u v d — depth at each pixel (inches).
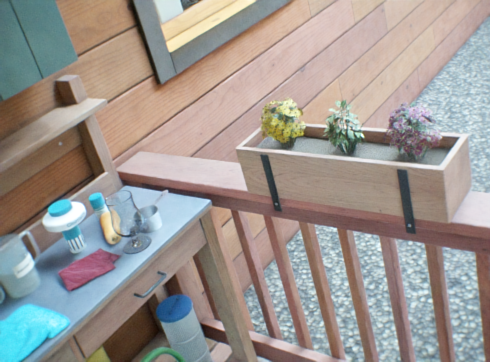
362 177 61.60
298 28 120.40
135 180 85.48
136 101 89.53
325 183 64.84
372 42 145.30
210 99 102.21
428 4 168.75
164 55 91.77
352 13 136.44
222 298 82.70
